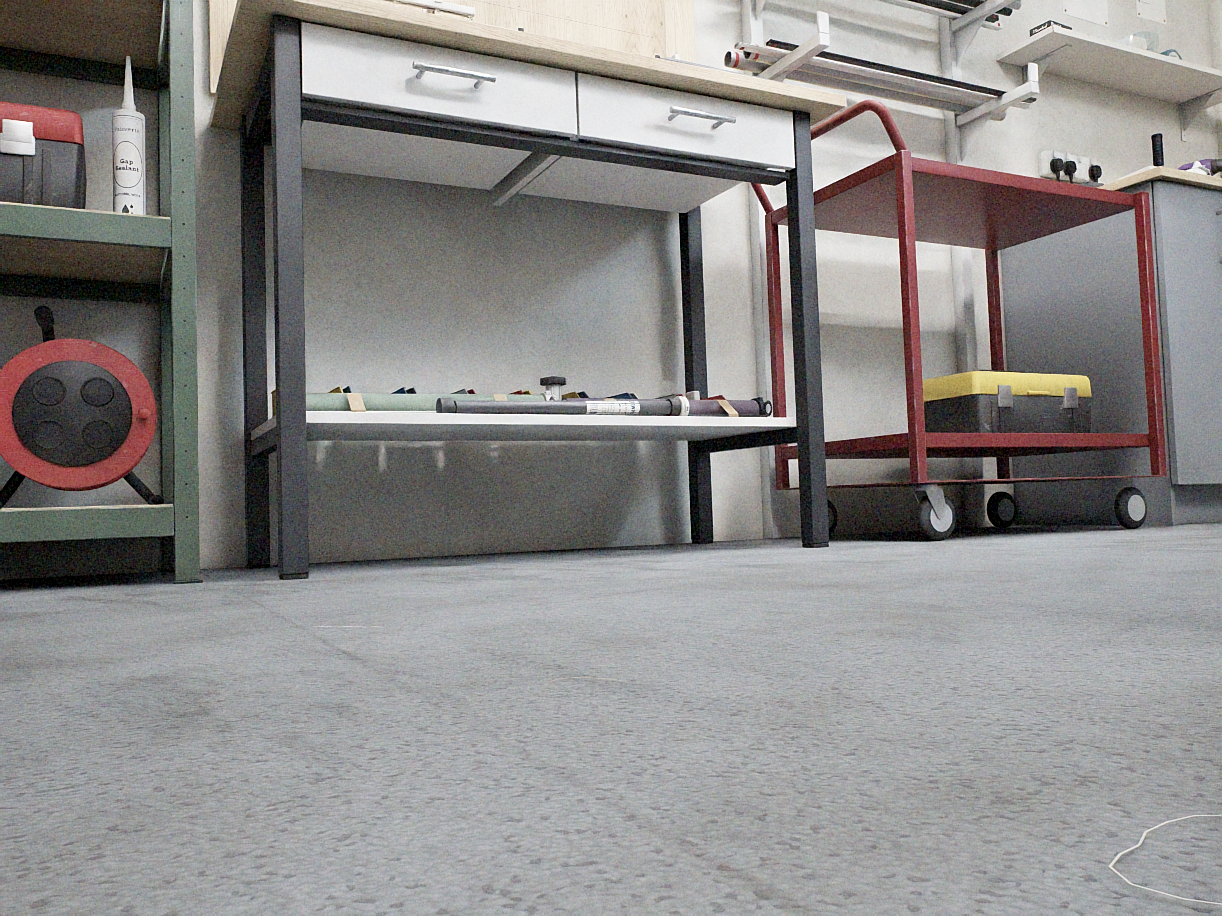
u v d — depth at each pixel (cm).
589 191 211.0
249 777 35.9
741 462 248.0
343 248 206.8
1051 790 31.1
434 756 38.1
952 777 32.9
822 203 226.7
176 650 71.9
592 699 48.4
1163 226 248.8
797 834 27.8
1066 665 53.4
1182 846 25.9
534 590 114.3
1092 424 266.3
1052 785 31.7
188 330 151.0
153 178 191.3
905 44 281.9
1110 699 44.4
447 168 194.0
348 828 29.7
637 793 32.3
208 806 32.5
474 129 169.0
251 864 26.9
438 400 168.8
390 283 210.8
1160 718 40.4
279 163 151.9
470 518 215.5
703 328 234.5
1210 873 24.0
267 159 201.1
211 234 195.4
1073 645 60.2
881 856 25.9
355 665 61.9
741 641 66.8
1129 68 306.8
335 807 31.9
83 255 166.6
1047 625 69.6
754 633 70.6
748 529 247.6
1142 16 330.7
